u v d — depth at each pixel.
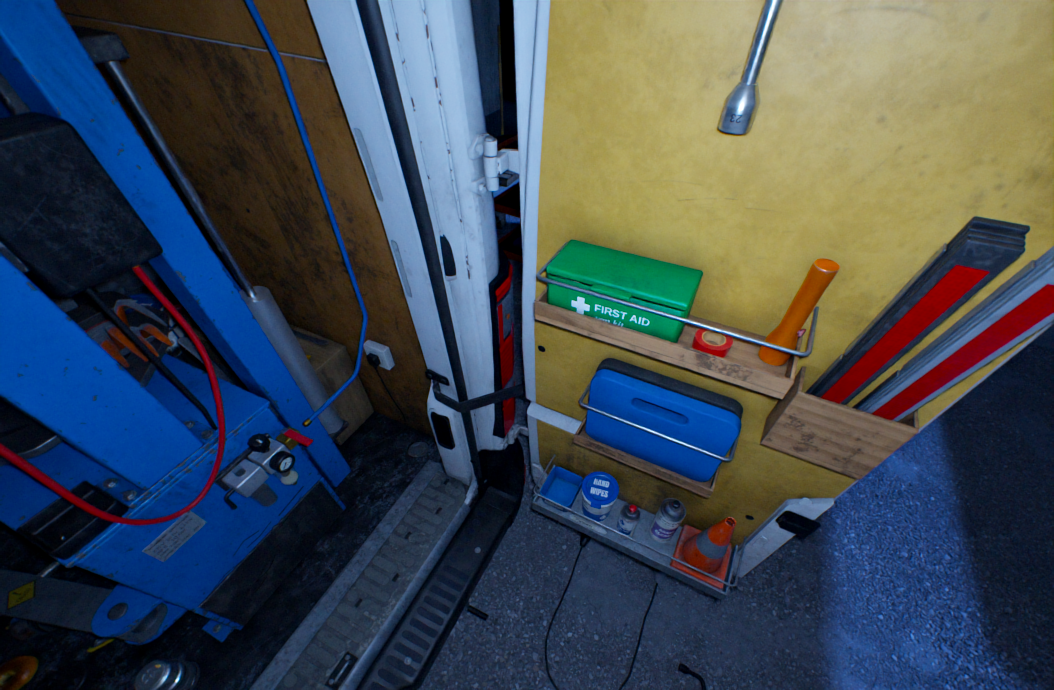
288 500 1.167
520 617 1.741
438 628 1.305
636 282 0.593
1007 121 0.382
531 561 1.901
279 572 1.238
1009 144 0.392
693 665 1.658
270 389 1.018
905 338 0.468
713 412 0.735
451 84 0.605
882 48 0.386
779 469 0.844
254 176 1.037
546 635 1.696
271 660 1.148
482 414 1.280
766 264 0.572
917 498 2.204
